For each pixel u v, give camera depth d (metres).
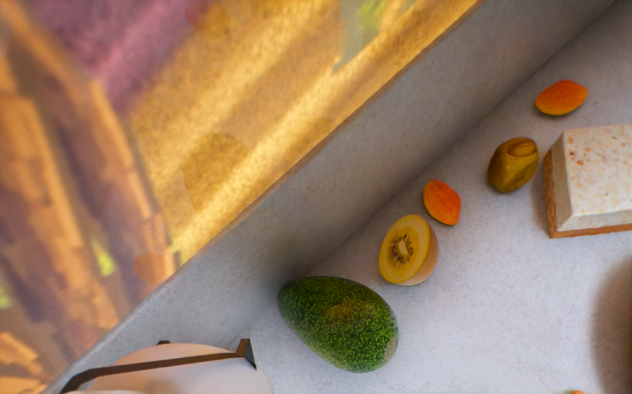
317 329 0.265
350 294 0.260
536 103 0.321
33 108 0.115
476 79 0.271
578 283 0.315
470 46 0.235
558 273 0.317
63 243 0.157
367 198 0.300
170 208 0.180
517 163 0.292
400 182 0.318
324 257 0.331
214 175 0.182
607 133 0.284
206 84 0.145
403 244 0.297
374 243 0.332
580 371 0.310
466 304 0.322
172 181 0.169
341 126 0.215
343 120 0.215
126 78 0.125
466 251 0.324
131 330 0.226
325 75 0.181
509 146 0.293
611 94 0.322
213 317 0.281
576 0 0.280
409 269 0.289
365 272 0.331
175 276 0.218
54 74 0.112
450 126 0.300
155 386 0.121
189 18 0.124
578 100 0.317
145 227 0.179
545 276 0.318
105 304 0.200
